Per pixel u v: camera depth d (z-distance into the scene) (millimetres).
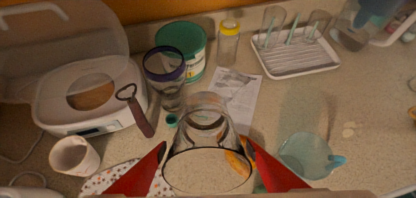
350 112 597
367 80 658
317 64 680
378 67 687
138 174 127
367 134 562
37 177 498
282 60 690
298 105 608
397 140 554
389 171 512
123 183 116
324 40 724
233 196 80
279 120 582
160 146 182
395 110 602
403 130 569
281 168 131
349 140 553
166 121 560
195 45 546
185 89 634
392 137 558
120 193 105
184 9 645
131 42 668
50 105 514
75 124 477
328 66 675
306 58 694
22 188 380
